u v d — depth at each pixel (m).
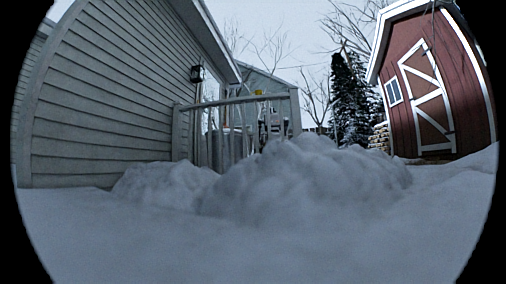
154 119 1.353
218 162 1.616
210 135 1.556
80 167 0.519
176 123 1.614
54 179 0.287
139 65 1.064
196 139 2.210
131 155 1.036
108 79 0.743
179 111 1.638
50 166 0.268
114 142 0.855
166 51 1.438
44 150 0.227
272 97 1.465
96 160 0.672
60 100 0.336
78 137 0.516
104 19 0.484
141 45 1.026
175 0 1.210
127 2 0.627
